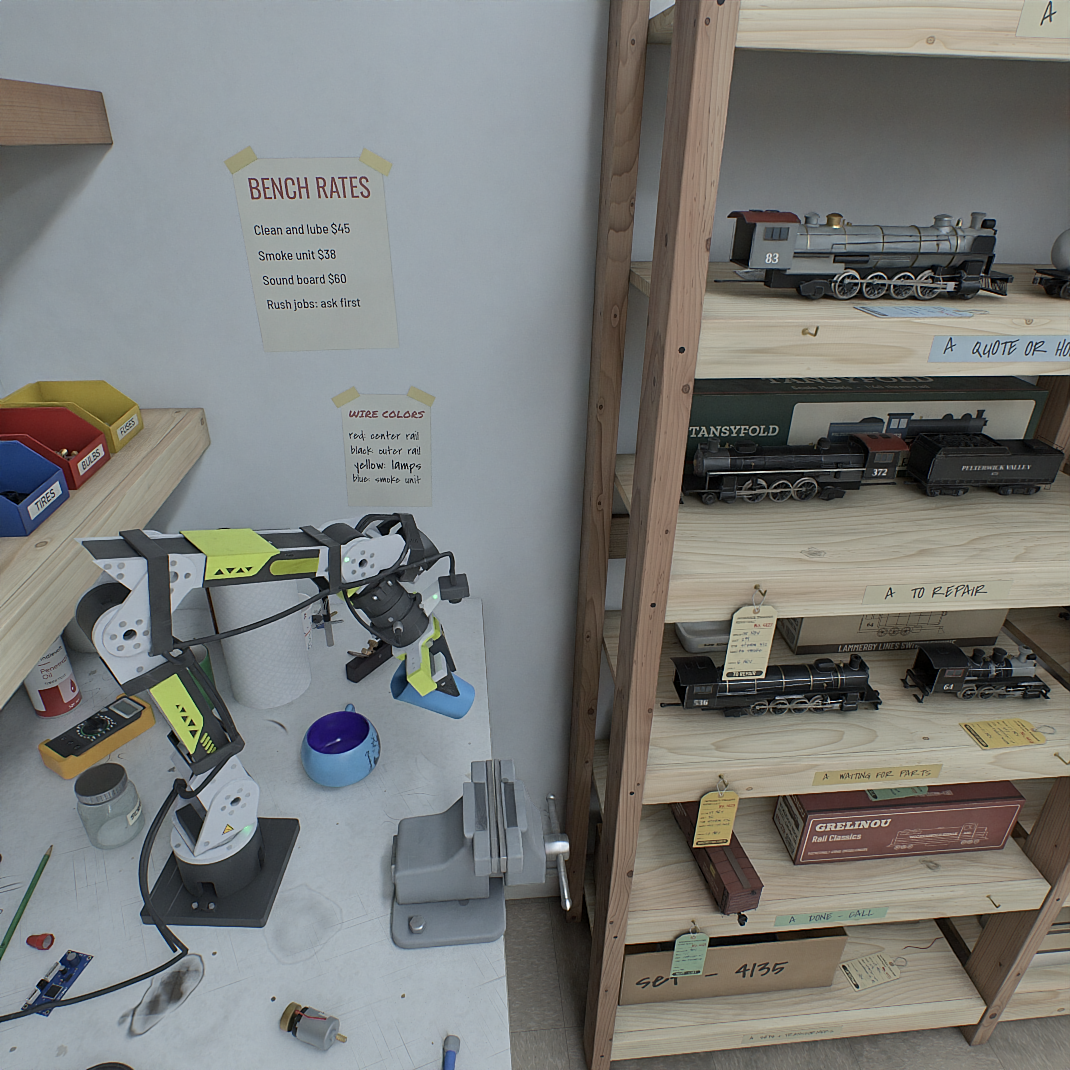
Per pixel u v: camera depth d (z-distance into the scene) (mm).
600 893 1310
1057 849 1334
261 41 1000
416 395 1251
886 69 1089
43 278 1112
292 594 1123
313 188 1089
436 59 1029
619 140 1018
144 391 1205
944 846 1397
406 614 905
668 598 960
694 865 1377
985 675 1244
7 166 1039
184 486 1289
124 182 1063
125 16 973
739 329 801
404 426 1275
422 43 1019
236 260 1126
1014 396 1211
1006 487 1186
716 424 1183
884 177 1160
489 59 1035
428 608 922
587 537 1333
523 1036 1594
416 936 821
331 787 1025
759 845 1419
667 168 765
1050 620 1493
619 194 1051
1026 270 1172
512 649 1525
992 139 1149
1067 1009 1569
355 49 1015
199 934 833
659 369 820
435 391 1253
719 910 1297
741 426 1189
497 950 823
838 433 1211
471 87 1049
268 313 1166
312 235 1119
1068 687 1619
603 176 1093
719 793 1128
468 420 1283
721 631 1434
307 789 1021
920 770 1164
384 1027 750
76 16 968
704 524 1094
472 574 1431
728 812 1151
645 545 913
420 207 1116
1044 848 1364
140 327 1158
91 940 824
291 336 1186
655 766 1124
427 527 1373
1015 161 1168
